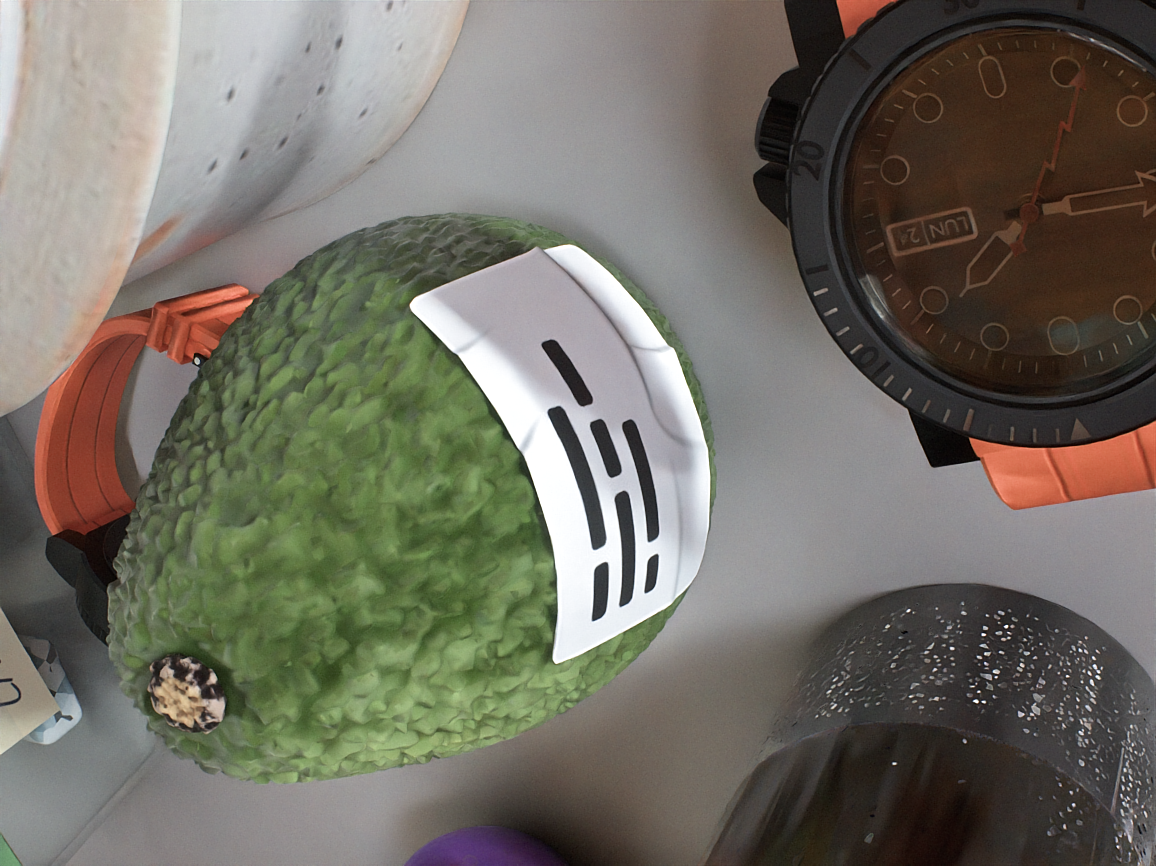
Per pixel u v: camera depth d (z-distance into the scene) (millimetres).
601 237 183
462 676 129
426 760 141
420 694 125
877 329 103
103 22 108
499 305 136
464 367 130
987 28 88
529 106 179
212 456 124
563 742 230
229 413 128
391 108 177
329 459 122
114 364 224
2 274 128
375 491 122
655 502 140
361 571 119
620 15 167
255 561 115
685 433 146
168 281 227
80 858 348
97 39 109
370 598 119
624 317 145
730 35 161
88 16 108
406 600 121
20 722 244
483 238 145
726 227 173
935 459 111
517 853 225
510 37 175
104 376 223
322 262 146
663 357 147
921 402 104
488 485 126
